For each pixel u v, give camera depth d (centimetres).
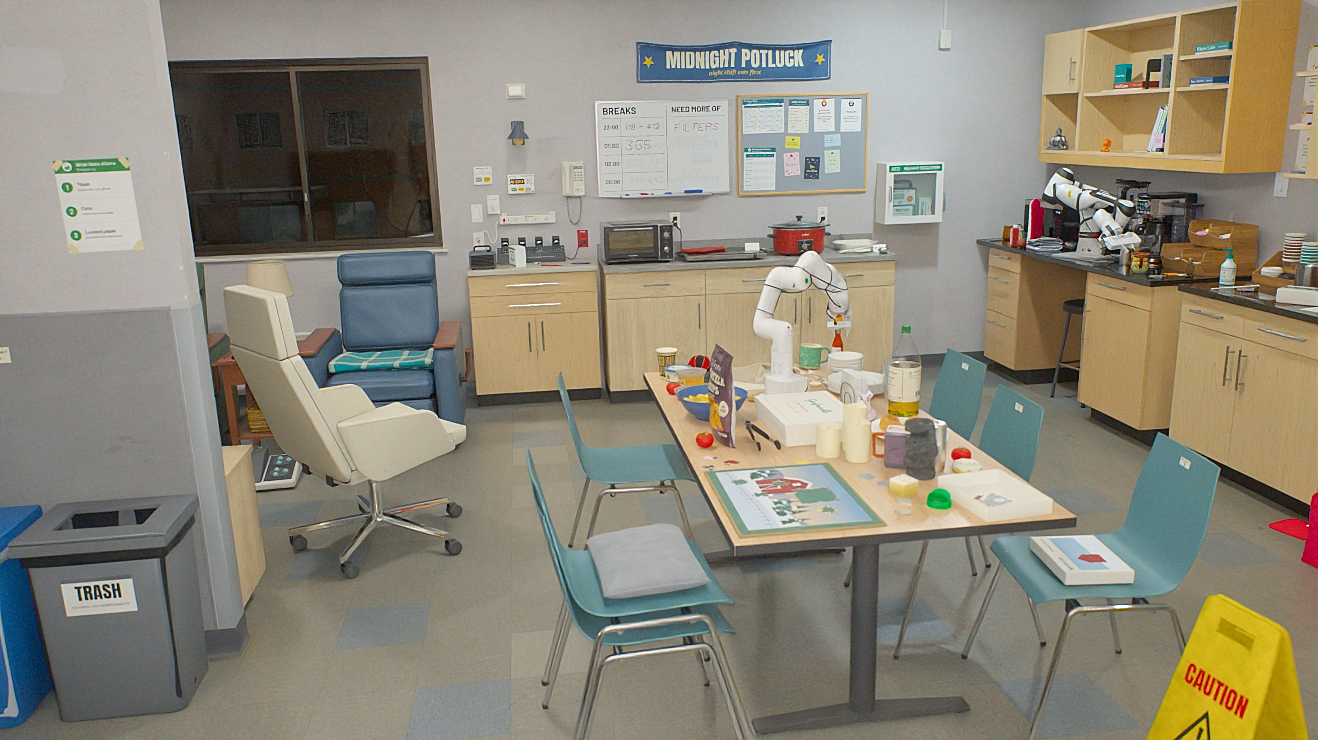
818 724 292.4
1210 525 430.8
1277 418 437.6
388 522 428.9
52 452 320.0
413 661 337.4
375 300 597.3
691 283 625.4
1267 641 224.4
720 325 634.5
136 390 319.2
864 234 683.8
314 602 381.8
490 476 515.5
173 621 305.3
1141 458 516.6
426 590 389.3
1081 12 671.1
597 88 637.7
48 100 296.0
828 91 659.2
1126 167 580.6
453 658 338.6
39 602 296.2
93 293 310.5
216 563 336.1
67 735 300.6
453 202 641.5
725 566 403.4
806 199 674.2
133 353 316.4
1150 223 568.2
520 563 411.3
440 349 541.4
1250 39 486.4
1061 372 665.2
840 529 251.0
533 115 636.0
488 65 625.0
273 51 605.4
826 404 336.6
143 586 299.4
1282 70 492.6
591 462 392.3
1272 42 488.4
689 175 657.9
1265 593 369.0
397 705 311.7
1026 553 302.2
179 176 313.8
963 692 310.6
